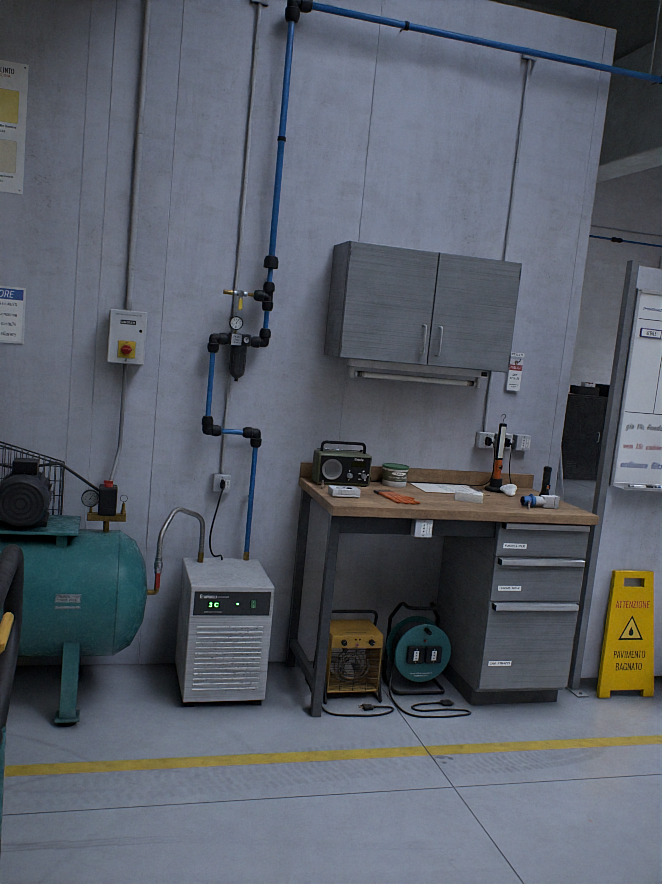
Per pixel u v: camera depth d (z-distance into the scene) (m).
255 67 3.412
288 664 3.809
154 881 2.267
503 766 3.087
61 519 3.232
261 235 3.541
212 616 3.263
